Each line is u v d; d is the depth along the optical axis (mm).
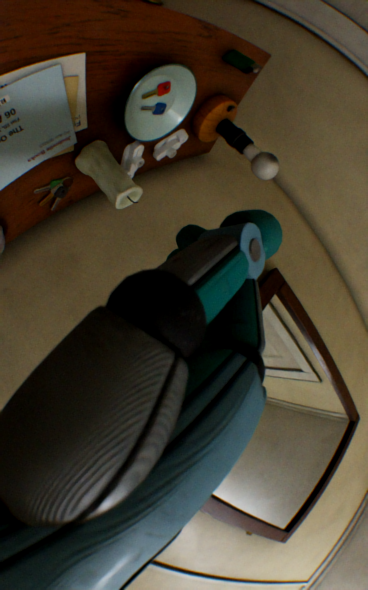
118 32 90
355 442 474
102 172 230
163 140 323
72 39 76
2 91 78
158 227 390
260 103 439
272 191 579
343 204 475
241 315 57
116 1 55
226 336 53
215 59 180
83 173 271
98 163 227
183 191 439
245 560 241
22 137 138
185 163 470
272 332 409
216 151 536
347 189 436
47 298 288
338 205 491
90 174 242
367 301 579
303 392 405
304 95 334
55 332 281
